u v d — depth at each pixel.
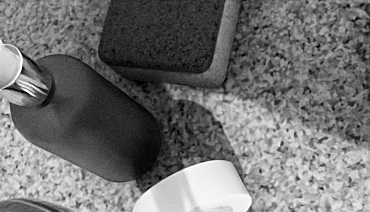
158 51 0.398
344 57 0.396
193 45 0.392
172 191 0.347
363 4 0.401
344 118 0.386
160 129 0.421
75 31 0.460
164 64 0.395
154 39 0.401
